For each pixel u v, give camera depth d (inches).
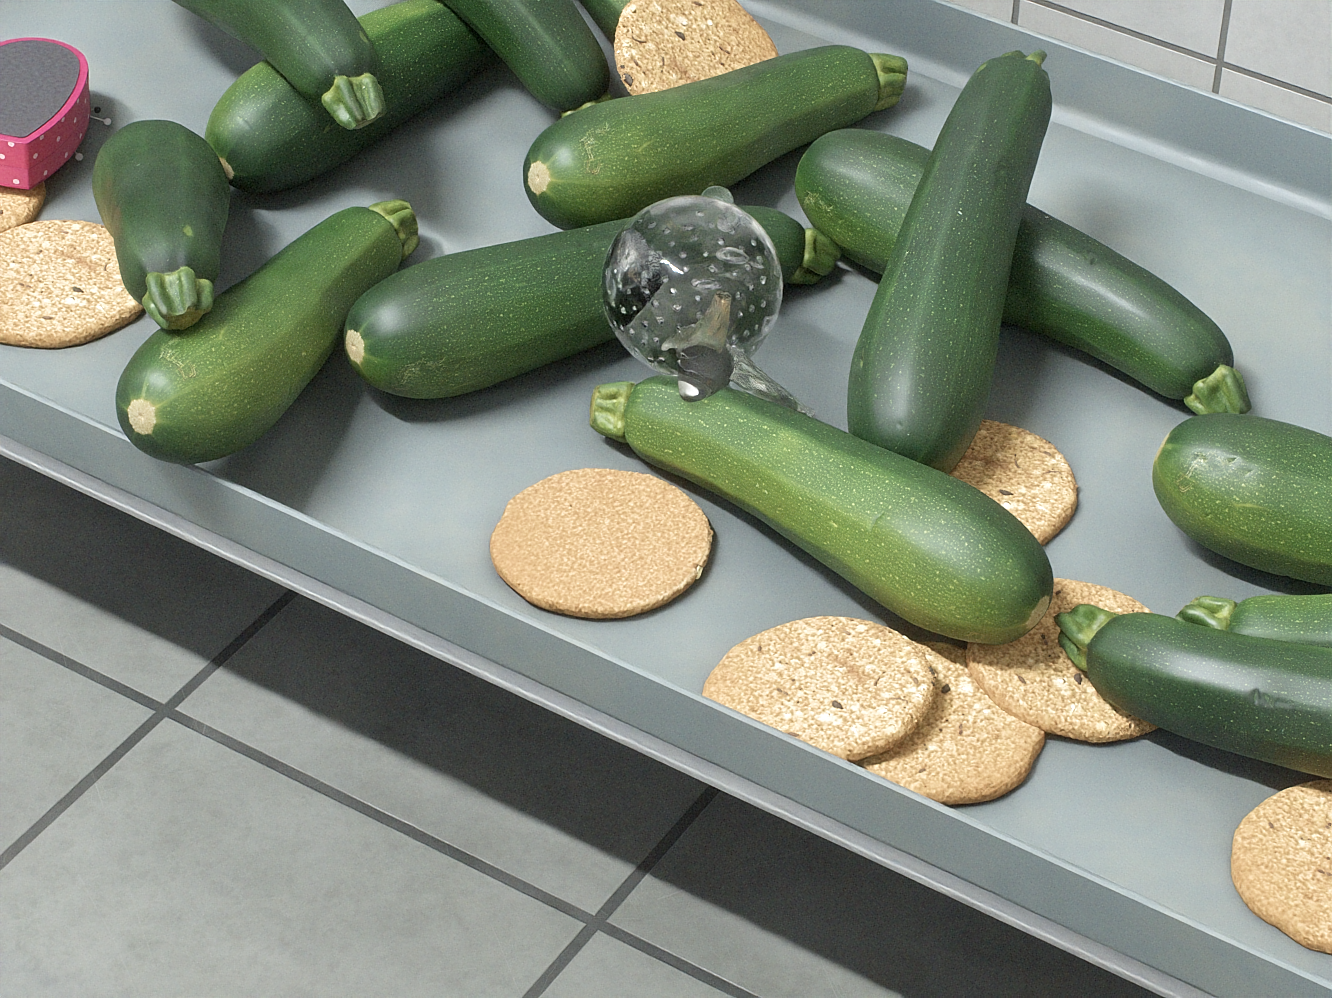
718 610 46.69
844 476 45.76
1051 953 48.72
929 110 55.84
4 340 50.80
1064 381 50.56
